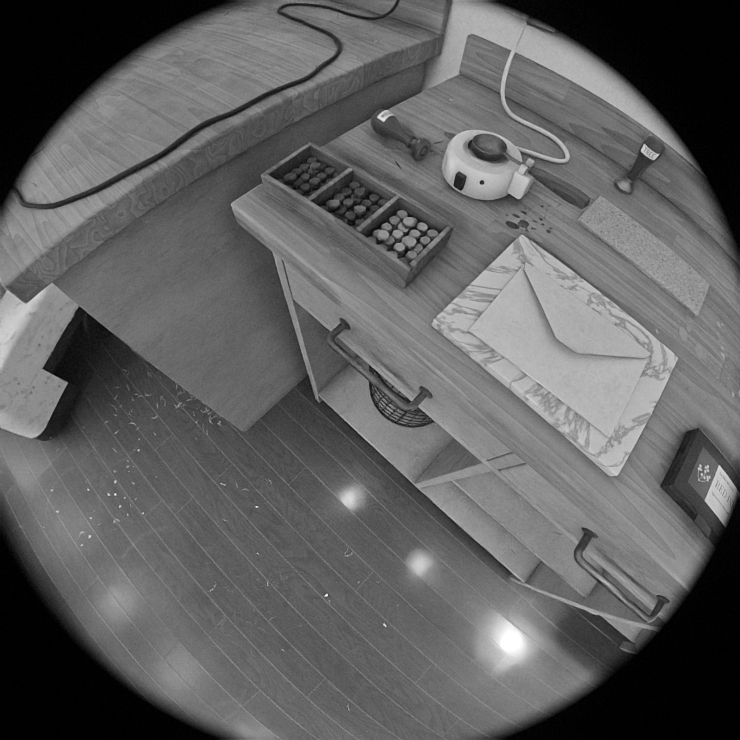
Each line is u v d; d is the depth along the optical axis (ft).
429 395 1.468
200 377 2.370
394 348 1.164
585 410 0.983
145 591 3.084
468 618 3.133
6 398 2.738
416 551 3.357
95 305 1.367
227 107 1.283
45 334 3.053
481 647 3.031
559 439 0.996
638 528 0.902
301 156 1.295
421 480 3.013
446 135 1.502
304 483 3.560
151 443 3.636
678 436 1.011
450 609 3.162
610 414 0.982
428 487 3.256
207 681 2.810
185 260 1.599
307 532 3.385
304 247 1.219
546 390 1.010
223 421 3.765
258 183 1.614
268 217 1.267
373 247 1.111
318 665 2.934
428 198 1.337
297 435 3.742
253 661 2.916
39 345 3.005
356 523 3.436
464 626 3.104
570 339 1.041
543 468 1.005
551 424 1.003
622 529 0.908
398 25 1.667
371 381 1.490
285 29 1.605
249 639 2.990
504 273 1.165
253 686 2.826
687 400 1.060
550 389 1.004
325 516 3.449
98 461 3.528
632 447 0.953
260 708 2.747
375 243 1.115
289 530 3.384
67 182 1.112
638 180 1.488
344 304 1.201
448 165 1.302
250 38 1.557
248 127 1.285
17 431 2.994
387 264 1.128
